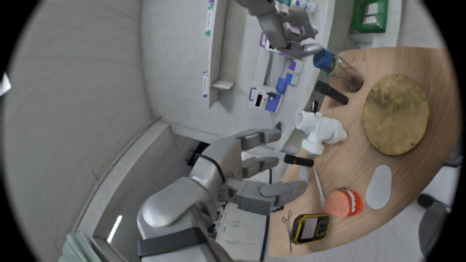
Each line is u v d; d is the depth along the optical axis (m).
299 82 0.442
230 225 1.716
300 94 0.423
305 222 0.143
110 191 0.588
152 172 1.703
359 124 0.138
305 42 0.354
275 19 0.108
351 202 0.088
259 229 1.664
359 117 0.138
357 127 0.144
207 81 0.827
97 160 0.604
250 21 0.568
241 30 0.636
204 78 0.814
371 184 0.074
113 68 0.596
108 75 0.571
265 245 1.399
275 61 0.744
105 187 0.586
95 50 0.289
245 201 0.089
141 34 0.685
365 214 0.058
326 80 0.683
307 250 0.137
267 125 1.167
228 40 0.714
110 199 0.524
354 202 0.089
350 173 0.140
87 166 0.458
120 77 0.736
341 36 0.366
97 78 0.452
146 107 1.323
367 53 0.076
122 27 0.416
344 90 0.190
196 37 0.726
